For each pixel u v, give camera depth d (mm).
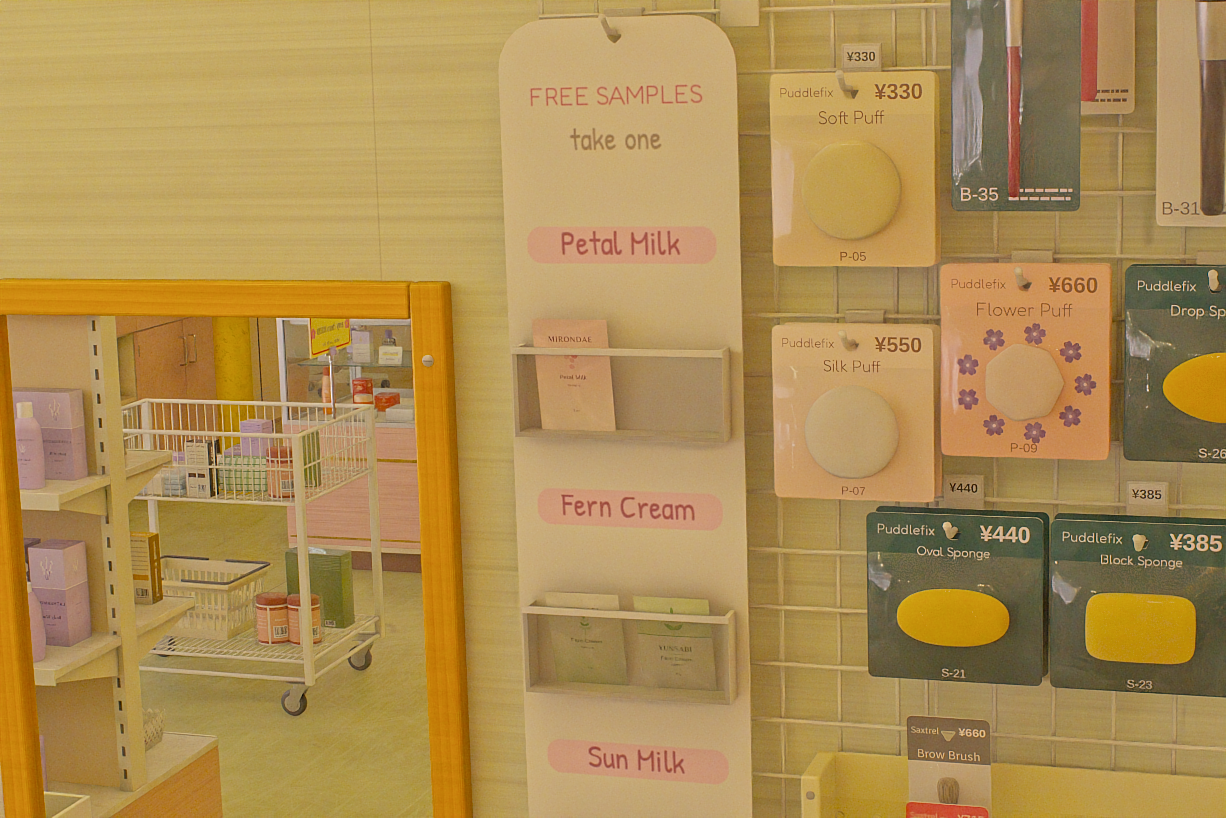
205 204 1434
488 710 1435
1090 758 1317
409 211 1391
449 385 1389
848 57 1270
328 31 1387
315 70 1394
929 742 1292
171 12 1418
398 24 1371
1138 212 1254
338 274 1413
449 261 1388
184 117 1428
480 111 1365
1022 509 1304
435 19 1363
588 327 1312
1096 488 1288
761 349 1336
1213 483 1267
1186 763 1300
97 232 1462
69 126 1455
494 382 1393
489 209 1374
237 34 1406
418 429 1395
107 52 1437
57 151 1461
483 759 1442
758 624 1367
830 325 1287
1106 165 1255
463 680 1425
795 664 1349
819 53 1294
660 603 1330
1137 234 1256
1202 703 1291
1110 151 1253
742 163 1320
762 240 1324
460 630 1418
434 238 1389
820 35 1292
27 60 1456
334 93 1393
